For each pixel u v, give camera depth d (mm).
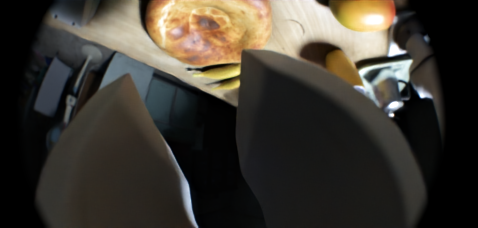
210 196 2035
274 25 200
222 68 320
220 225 2889
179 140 1642
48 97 493
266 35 190
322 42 211
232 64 309
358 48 182
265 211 66
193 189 2053
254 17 155
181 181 64
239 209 2722
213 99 2233
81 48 712
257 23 166
